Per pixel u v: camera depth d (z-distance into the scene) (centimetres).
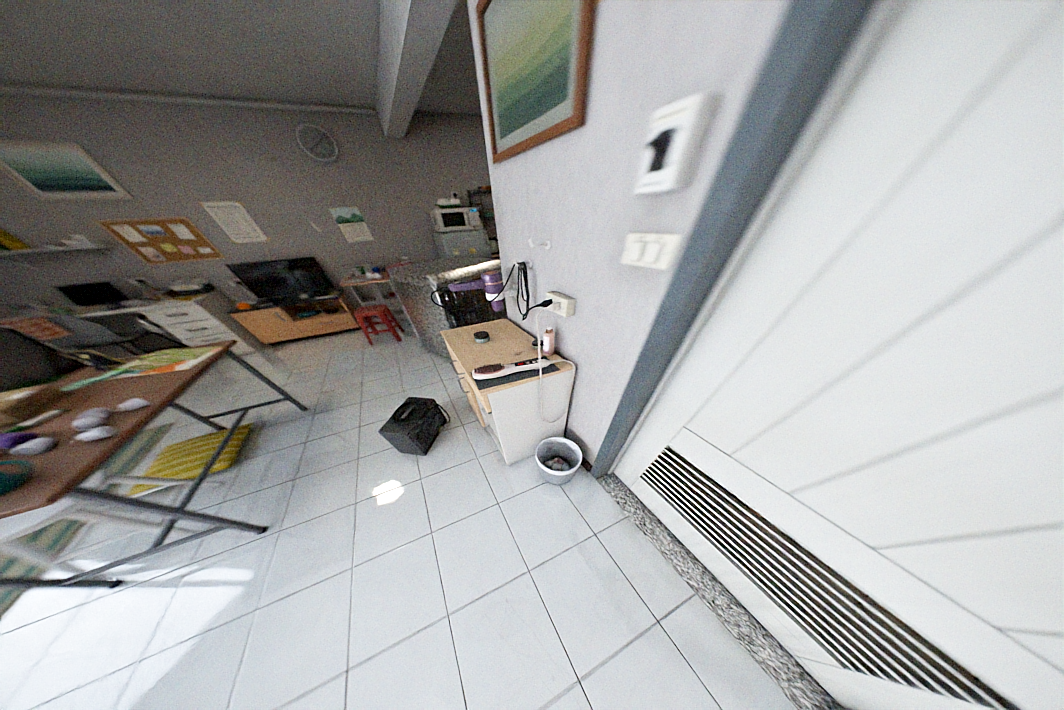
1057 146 20.9
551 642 74.0
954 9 21.9
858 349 35.3
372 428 155.2
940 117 24.2
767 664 68.2
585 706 64.2
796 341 40.8
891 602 43.8
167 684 71.1
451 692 67.2
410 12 91.6
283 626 80.1
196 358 115.2
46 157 169.3
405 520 106.4
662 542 94.1
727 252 40.2
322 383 202.7
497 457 131.5
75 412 84.3
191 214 211.5
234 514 112.8
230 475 131.0
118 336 201.6
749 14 26.4
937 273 27.8
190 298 217.9
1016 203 23.1
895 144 26.7
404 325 305.1
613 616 78.0
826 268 34.8
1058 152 21.0
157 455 145.7
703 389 58.8
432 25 98.5
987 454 29.8
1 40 118.0
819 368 39.7
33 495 57.3
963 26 21.9
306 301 254.3
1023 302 24.6
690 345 56.4
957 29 22.1
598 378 81.1
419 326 214.2
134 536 106.9
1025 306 24.6
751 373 48.7
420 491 117.4
